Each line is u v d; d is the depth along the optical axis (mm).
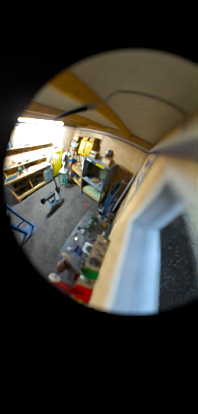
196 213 68
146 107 309
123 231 394
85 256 319
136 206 457
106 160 1736
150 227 377
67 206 1386
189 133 111
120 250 225
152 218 338
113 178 2556
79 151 1978
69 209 1378
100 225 1078
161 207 303
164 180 255
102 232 977
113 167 1994
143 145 2001
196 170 110
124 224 480
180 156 207
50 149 806
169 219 333
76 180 2228
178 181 165
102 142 2072
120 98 224
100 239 538
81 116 638
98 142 2077
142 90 107
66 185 1929
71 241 381
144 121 631
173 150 168
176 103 122
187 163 154
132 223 361
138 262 142
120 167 2367
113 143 2066
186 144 157
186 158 165
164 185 260
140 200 445
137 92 134
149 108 310
